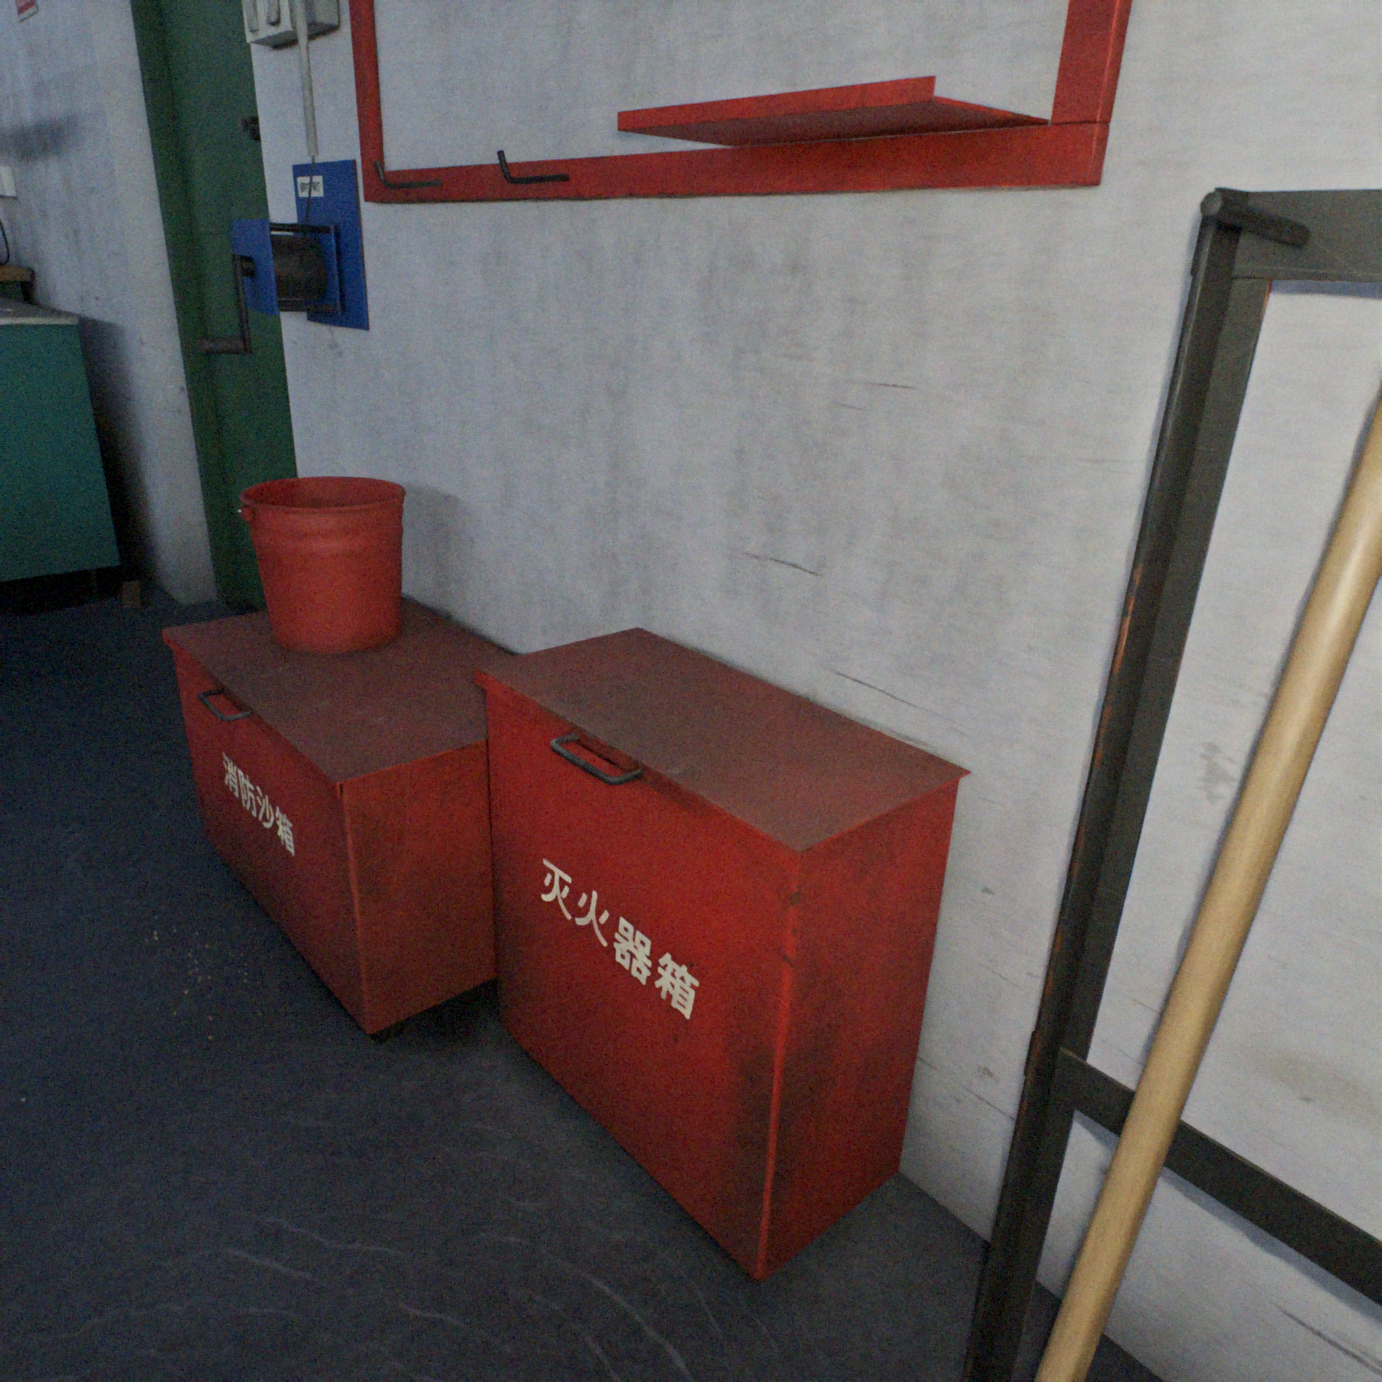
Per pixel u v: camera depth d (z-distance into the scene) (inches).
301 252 66.00
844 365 38.92
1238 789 31.39
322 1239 42.66
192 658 58.77
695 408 45.60
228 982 57.18
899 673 40.32
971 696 38.00
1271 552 29.16
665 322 45.79
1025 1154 29.44
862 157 35.35
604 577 53.71
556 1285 41.15
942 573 37.73
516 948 49.06
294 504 63.06
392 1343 38.73
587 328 50.05
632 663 46.11
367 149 60.42
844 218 37.41
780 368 41.35
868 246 36.91
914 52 33.87
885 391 37.79
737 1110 38.14
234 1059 51.83
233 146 90.19
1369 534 18.28
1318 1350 33.62
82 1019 54.06
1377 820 28.69
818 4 36.19
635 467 49.71
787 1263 42.45
